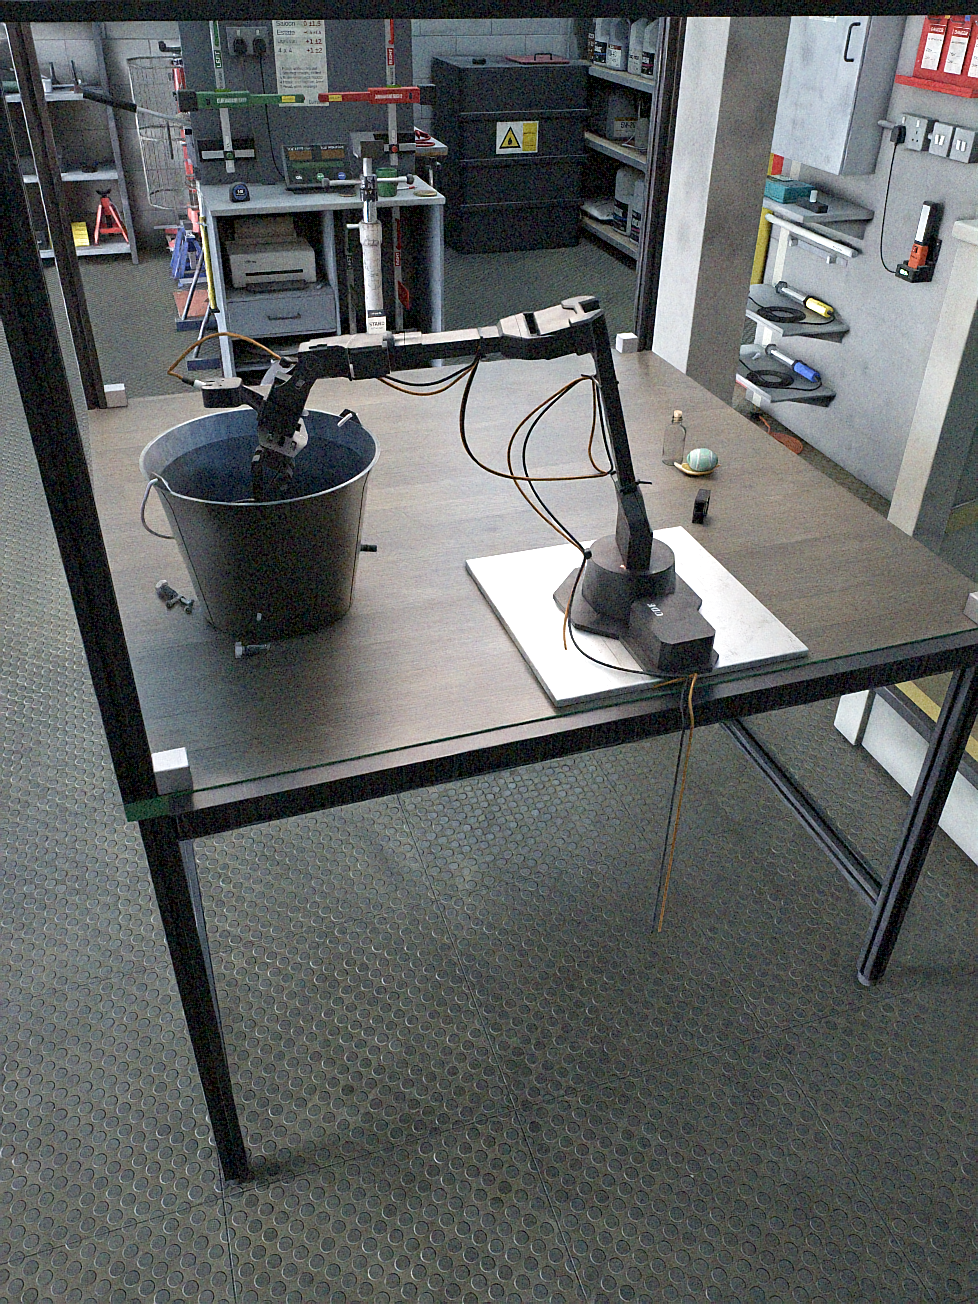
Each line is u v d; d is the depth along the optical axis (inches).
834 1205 66.97
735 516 71.53
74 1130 70.27
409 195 163.19
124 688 44.14
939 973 82.01
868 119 136.73
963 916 86.79
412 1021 77.65
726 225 103.44
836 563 66.47
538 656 56.57
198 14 32.07
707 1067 74.92
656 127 88.12
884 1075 74.63
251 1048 75.58
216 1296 61.96
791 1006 79.27
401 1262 63.70
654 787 99.14
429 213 169.66
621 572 57.67
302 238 172.42
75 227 242.73
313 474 62.85
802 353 163.53
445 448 79.96
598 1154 69.49
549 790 98.56
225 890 87.79
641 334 97.76
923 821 70.66
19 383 36.17
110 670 43.85
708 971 81.80
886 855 92.36
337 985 80.16
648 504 72.80
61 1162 68.45
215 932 84.15
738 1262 64.02
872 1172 68.79
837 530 70.11
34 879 88.44
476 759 51.54
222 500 62.42
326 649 57.73
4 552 133.49
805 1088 73.69
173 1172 68.03
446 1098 72.62
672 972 81.67
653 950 83.39
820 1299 62.37
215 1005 68.36
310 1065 74.53
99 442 79.83
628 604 58.33
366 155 102.38
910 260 134.29
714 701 54.95
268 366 169.24
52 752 101.86
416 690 54.79
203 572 56.15
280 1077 73.72
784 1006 79.26
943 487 89.09
